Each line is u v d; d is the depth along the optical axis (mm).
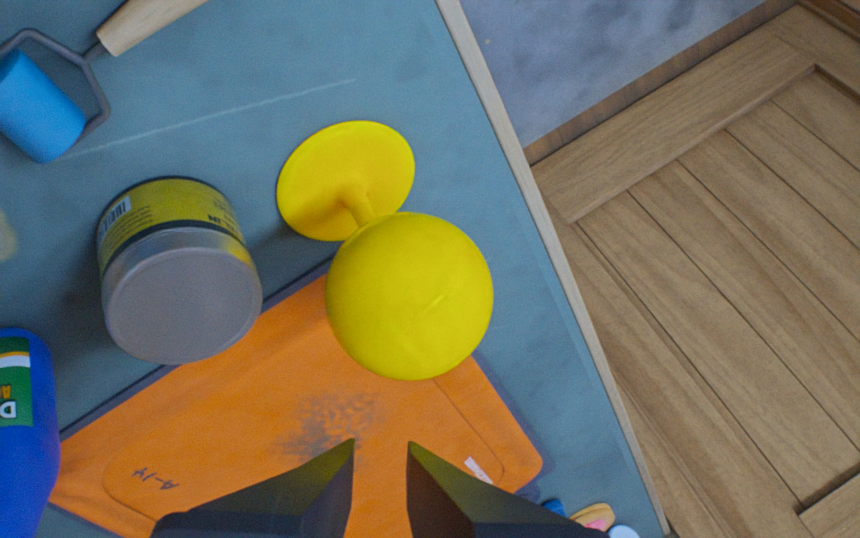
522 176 478
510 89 1530
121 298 343
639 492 922
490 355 595
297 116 388
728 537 1055
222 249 349
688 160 1560
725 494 1144
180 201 365
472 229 493
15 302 393
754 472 1145
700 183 1517
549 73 1539
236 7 336
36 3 298
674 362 1304
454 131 434
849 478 1098
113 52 307
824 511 1068
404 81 398
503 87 1520
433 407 600
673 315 1379
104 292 348
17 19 299
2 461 339
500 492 164
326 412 552
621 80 1626
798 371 1226
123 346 362
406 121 416
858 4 1499
